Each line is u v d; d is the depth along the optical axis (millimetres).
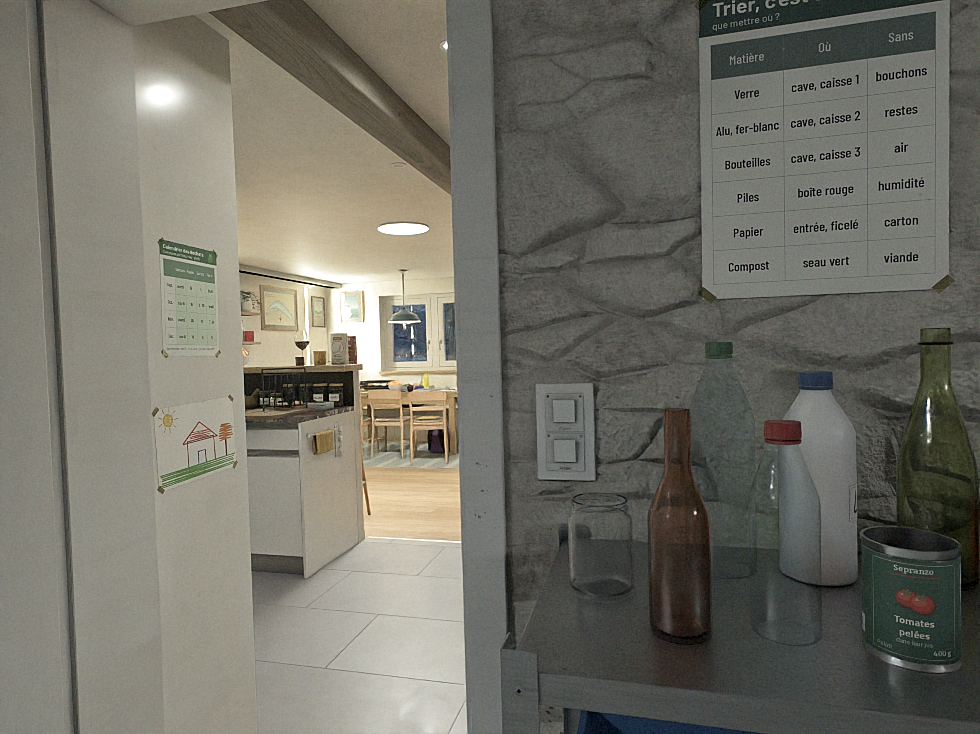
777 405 852
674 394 886
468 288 946
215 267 1747
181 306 1616
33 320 1122
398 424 7051
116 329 1351
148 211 1517
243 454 1852
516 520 954
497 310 936
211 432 1717
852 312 824
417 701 2175
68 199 1246
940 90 786
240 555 1831
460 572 3412
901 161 800
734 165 851
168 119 1588
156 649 1444
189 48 1667
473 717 971
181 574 1601
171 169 1594
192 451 1644
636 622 637
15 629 1084
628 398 903
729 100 850
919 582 526
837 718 483
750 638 596
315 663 2461
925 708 479
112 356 1339
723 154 854
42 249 1190
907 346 809
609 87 893
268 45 1764
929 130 790
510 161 934
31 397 1116
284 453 3442
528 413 943
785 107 832
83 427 1268
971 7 777
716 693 506
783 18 829
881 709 479
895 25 796
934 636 525
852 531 716
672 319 883
